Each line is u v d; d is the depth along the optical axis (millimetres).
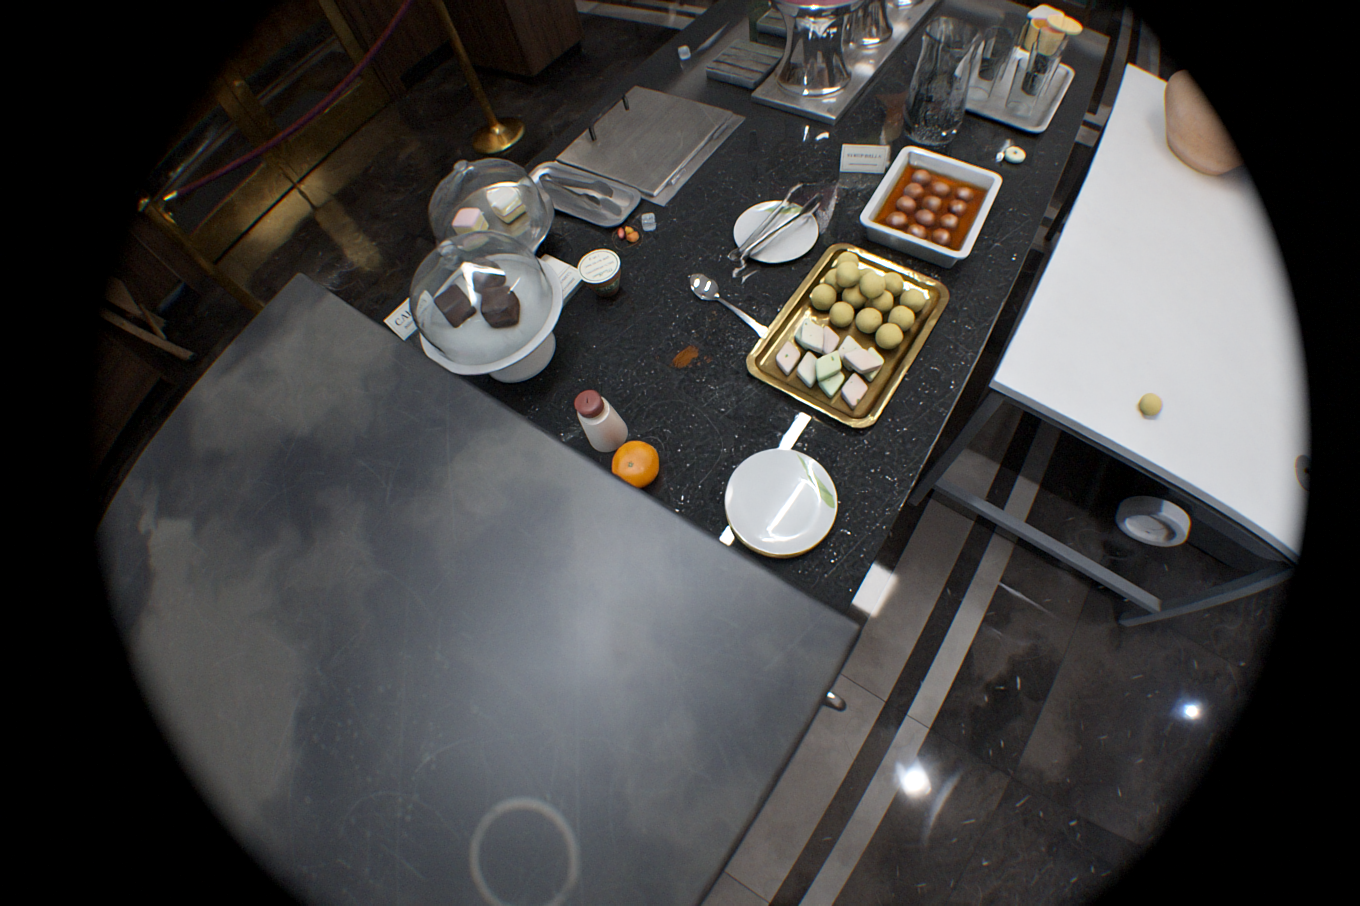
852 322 853
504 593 308
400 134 2831
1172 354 929
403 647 301
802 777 1349
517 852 249
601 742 269
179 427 397
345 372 395
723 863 240
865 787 1319
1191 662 1317
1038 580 1481
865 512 725
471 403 368
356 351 403
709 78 1191
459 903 240
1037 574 1488
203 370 2256
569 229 1024
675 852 243
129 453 2119
